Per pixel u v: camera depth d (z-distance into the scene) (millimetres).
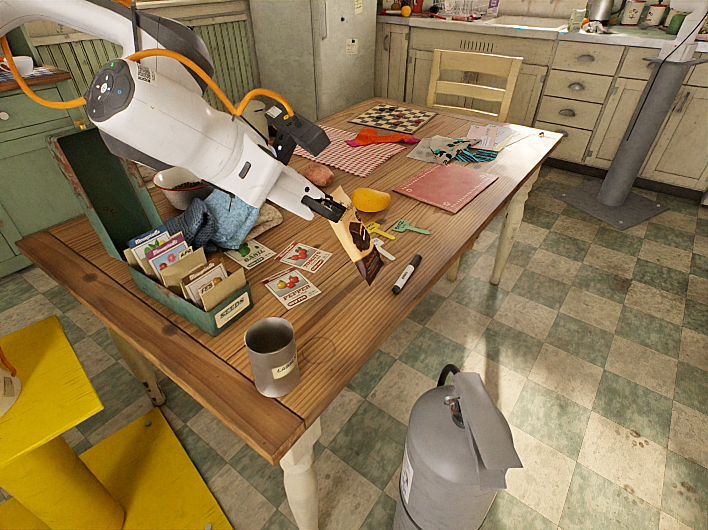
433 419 764
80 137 765
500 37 2816
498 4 3100
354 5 2945
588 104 2686
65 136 745
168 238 866
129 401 1487
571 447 1355
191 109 433
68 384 812
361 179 1277
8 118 1798
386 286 868
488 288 1988
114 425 1413
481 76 3005
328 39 2857
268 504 1213
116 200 839
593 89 2630
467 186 1229
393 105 1877
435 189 1213
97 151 792
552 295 1949
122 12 468
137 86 395
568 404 1482
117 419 1431
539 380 1563
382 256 954
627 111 2588
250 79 3289
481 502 750
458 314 1844
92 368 1604
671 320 1822
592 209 2574
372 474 1281
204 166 474
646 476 1286
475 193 1193
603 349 1687
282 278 884
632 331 1768
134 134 412
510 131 1598
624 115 2607
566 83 2701
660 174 2644
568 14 2970
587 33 2497
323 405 658
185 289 730
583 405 1480
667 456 1337
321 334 758
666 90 2168
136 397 1500
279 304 823
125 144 464
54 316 962
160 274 799
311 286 864
